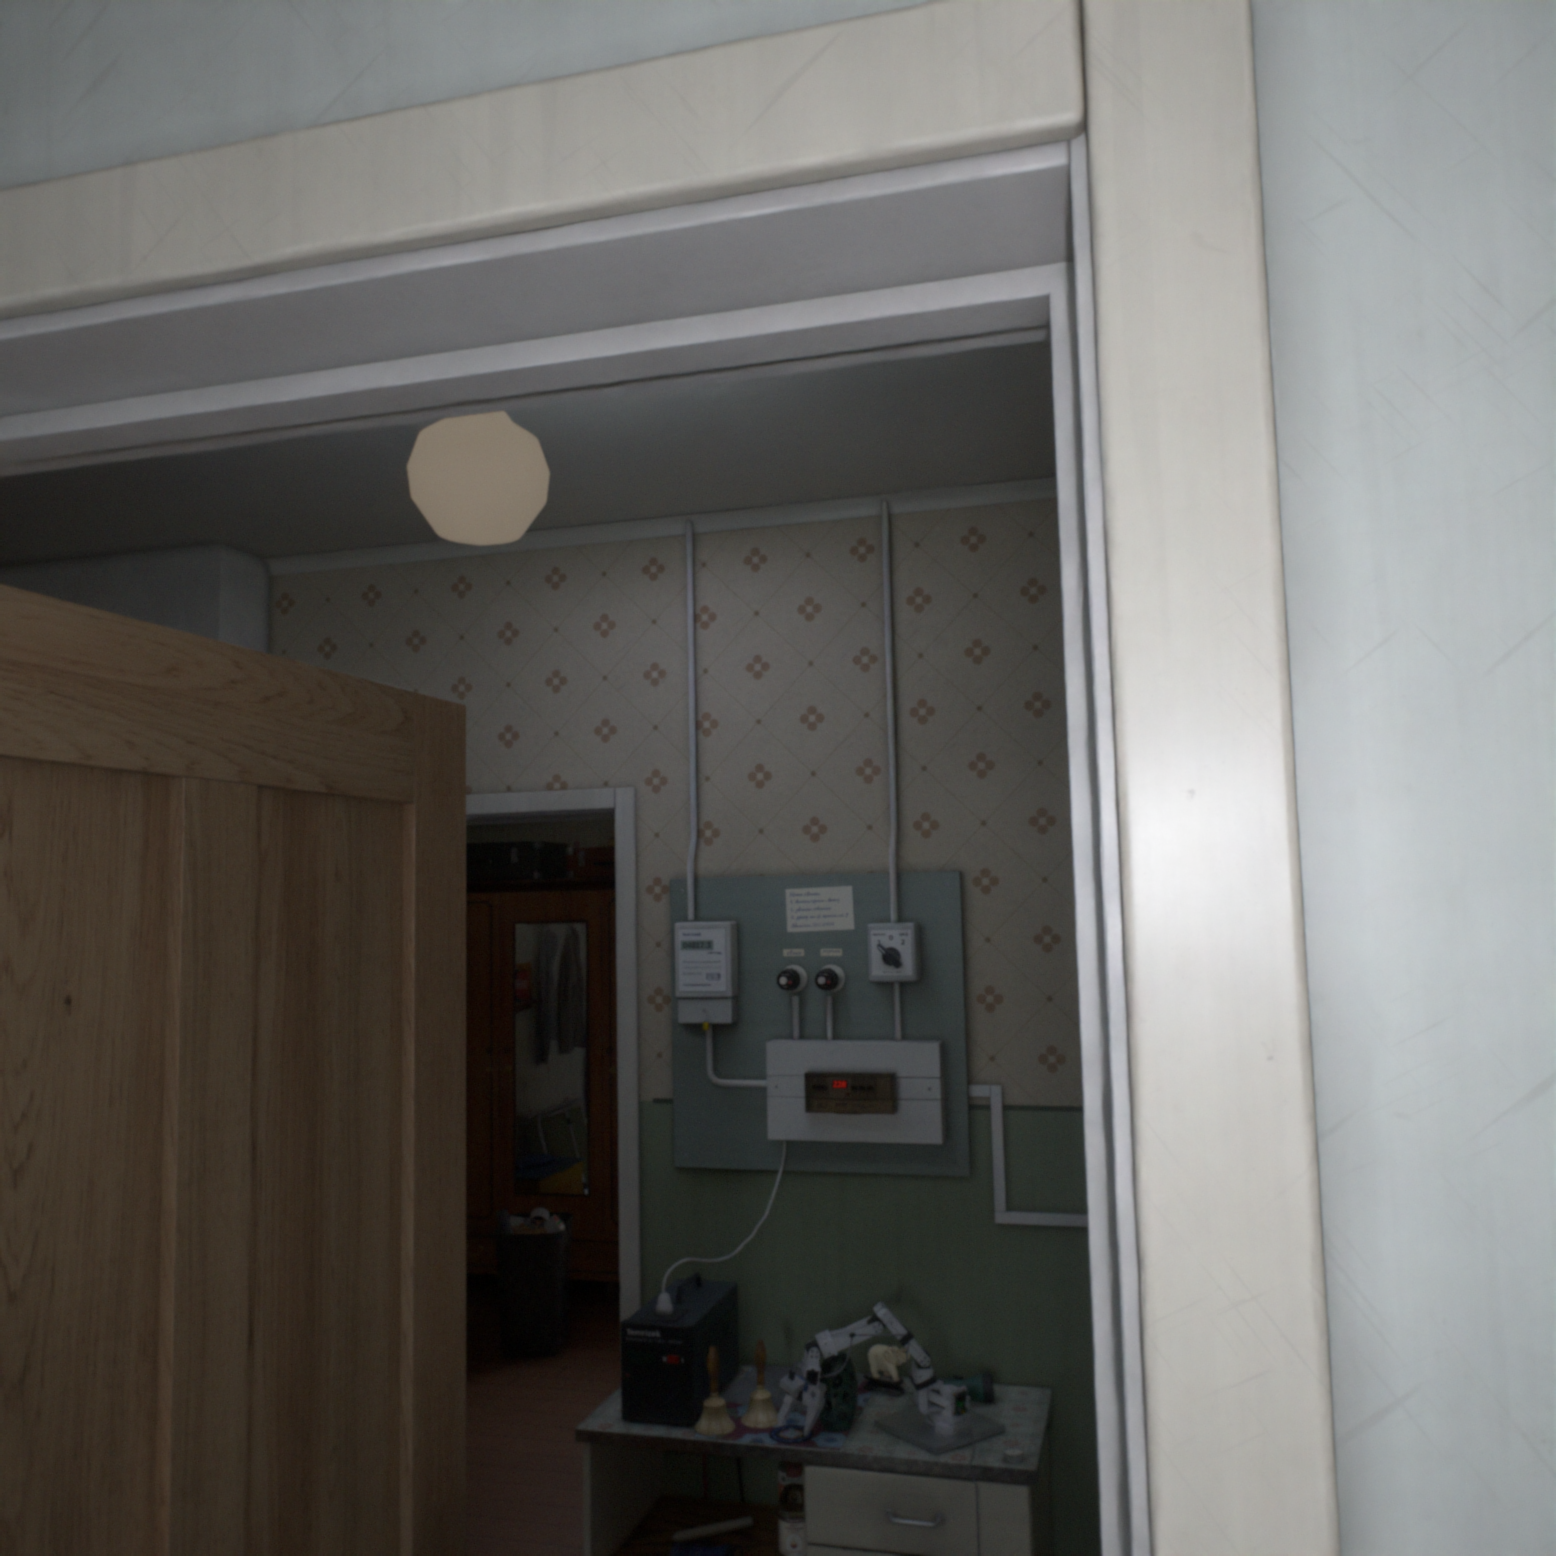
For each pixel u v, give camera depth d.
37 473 2.876
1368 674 0.397
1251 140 0.406
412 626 3.496
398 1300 1.366
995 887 3.034
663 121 0.460
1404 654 0.395
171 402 0.606
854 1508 2.546
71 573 3.562
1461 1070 0.381
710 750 3.246
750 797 3.208
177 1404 1.054
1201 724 0.395
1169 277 0.409
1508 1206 0.375
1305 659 0.402
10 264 0.532
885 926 3.001
